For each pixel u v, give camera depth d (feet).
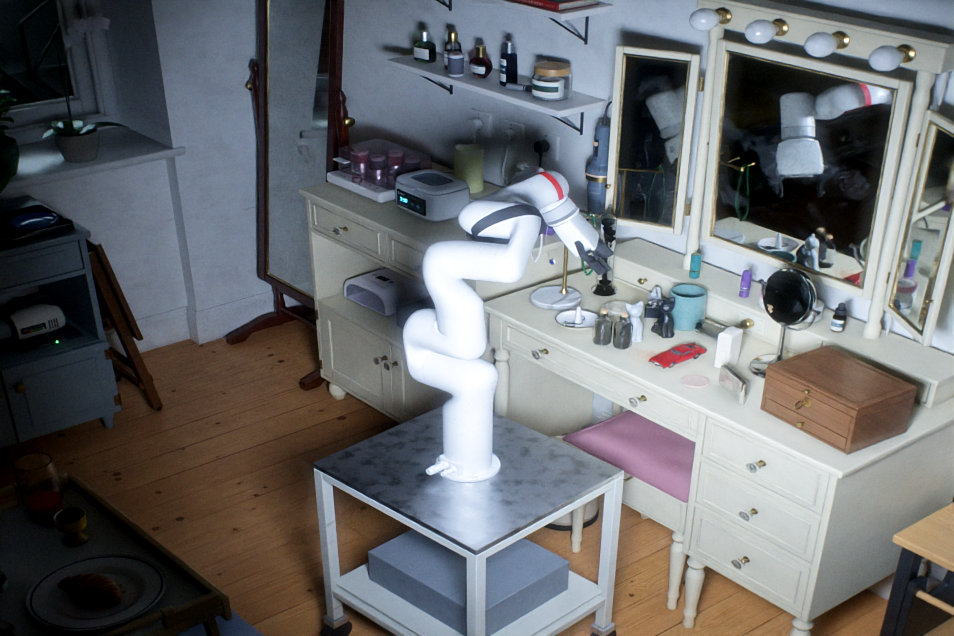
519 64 11.114
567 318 9.836
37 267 11.258
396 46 12.332
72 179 12.695
